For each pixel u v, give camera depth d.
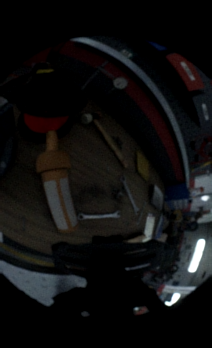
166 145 0.512
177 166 0.626
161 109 0.298
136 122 0.458
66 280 0.137
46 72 0.077
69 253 0.074
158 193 0.643
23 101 0.072
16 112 0.119
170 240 3.194
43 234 0.154
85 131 0.300
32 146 0.173
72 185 0.241
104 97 0.341
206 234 2.603
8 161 0.115
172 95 0.201
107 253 0.076
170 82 0.146
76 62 0.145
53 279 0.111
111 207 0.320
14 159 0.135
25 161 0.158
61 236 0.185
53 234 0.173
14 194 0.127
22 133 0.145
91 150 0.305
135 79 0.207
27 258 0.416
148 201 0.528
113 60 0.130
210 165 0.372
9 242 0.266
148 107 0.342
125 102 0.362
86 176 0.276
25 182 0.154
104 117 0.390
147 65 0.115
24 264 0.087
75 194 0.242
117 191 0.347
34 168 0.175
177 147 0.447
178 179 0.765
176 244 4.404
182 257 3.111
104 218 0.291
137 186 0.459
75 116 0.279
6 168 0.113
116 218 0.326
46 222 0.170
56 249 0.076
